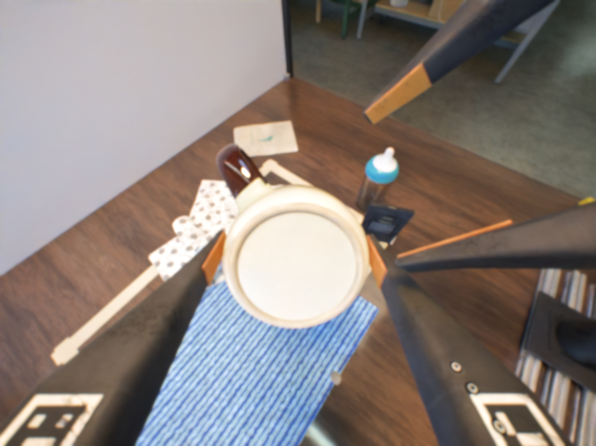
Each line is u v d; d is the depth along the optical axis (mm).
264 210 117
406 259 83
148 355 73
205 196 550
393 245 499
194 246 465
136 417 67
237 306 434
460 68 2163
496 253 63
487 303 438
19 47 340
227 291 449
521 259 61
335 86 2029
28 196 439
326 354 394
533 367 371
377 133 679
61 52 375
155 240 509
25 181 424
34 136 402
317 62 2235
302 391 369
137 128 528
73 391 61
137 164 572
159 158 610
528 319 423
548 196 561
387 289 113
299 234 122
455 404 65
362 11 2248
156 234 516
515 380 69
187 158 634
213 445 337
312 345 401
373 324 421
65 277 468
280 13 668
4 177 400
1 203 414
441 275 465
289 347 400
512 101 1903
